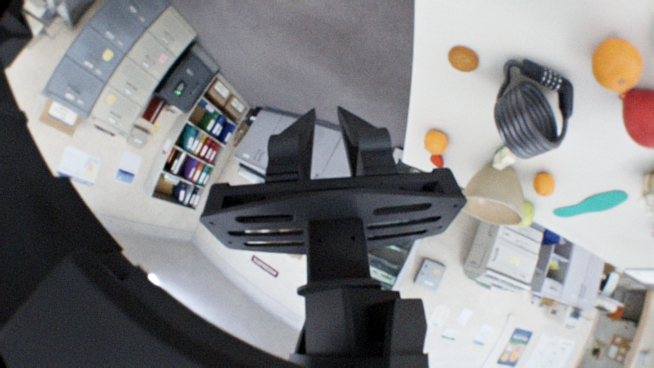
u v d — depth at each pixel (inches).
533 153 7.69
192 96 76.59
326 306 3.06
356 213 3.96
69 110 29.02
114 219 66.64
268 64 68.66
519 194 13.32
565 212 14.20
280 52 58.96
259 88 92.55
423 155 23.63
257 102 112.03
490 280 60.39
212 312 70.67
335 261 3.52
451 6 6.55
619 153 5.11
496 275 56.76
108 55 31.50
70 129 31.50
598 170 7.44
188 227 120.82
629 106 2.73
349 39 43.66
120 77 39.30
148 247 80.28
